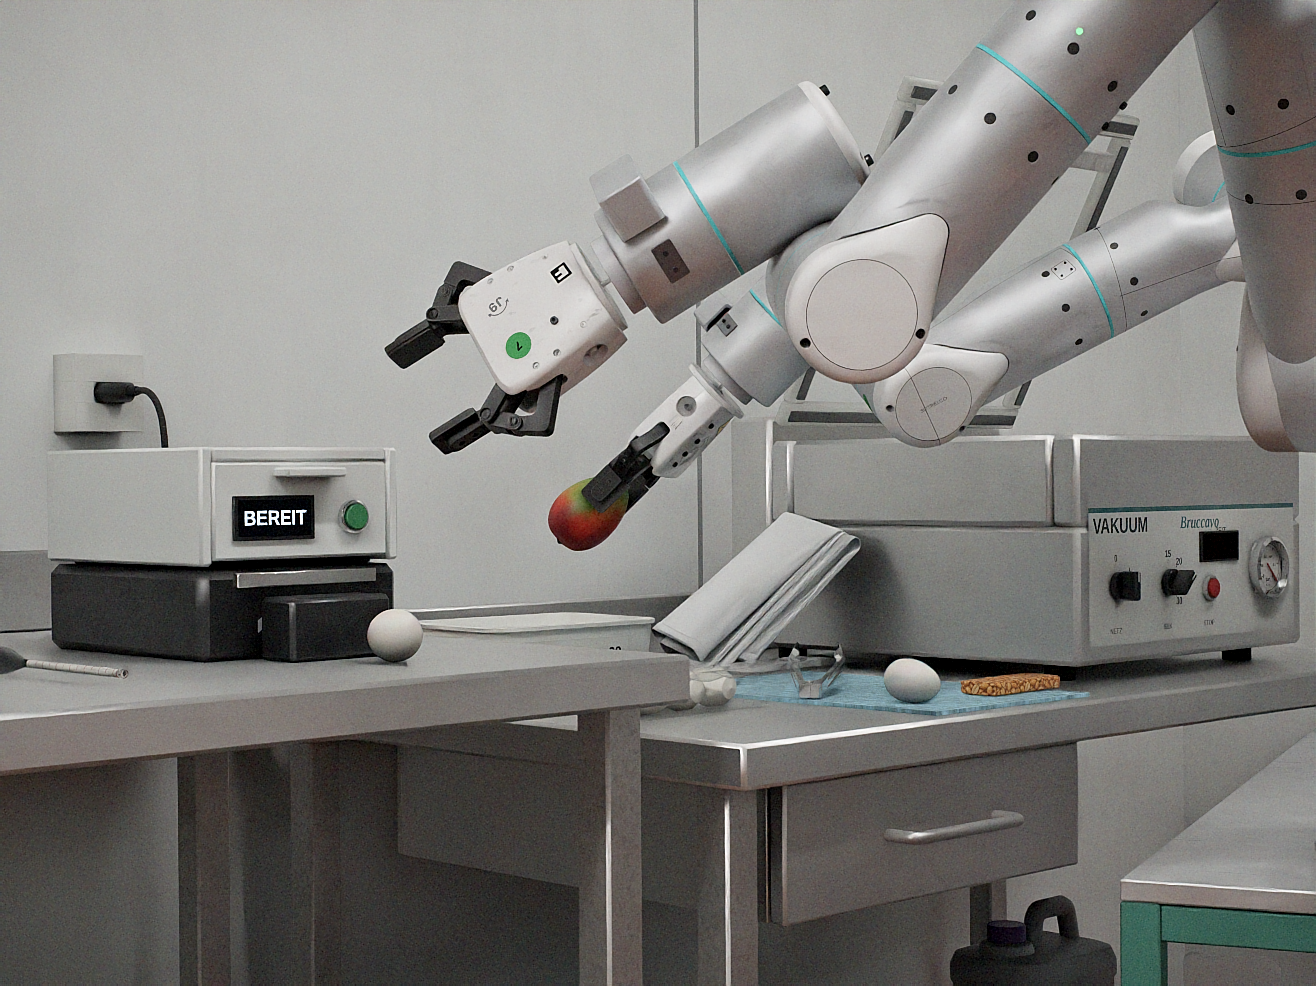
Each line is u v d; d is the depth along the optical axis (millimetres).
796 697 2267
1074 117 1516
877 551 2607
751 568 2626
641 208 1616
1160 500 2515
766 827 1998
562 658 1837
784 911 1984
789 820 1986
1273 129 1615
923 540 2558
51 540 1987
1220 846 1745
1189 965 3605
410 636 1790
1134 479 2480
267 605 1834
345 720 1619
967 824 2102
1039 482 2440
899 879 2090
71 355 2314
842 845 2035
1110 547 2447
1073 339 2164
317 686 1607
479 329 1674
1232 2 1591
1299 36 1584
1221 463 2601
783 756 1940
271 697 1575
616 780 1858
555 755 2080
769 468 2734
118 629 1907
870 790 2062
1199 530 2569
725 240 1629
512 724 2124
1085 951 2721
